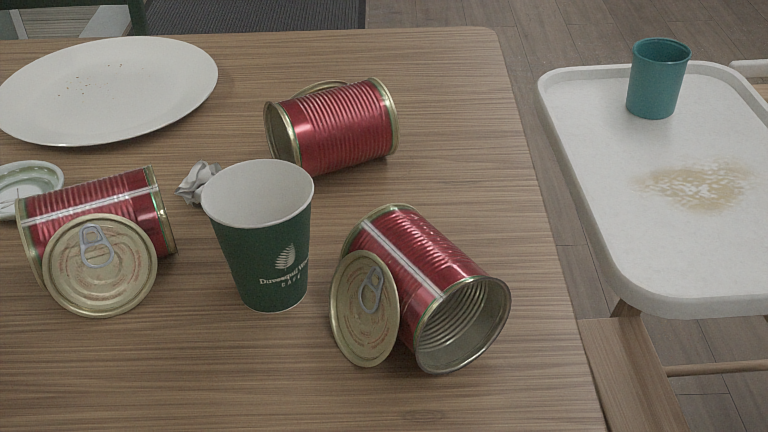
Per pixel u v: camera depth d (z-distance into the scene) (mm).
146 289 666
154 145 872
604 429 559
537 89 927
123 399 592
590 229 735
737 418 1454
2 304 678
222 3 3030
